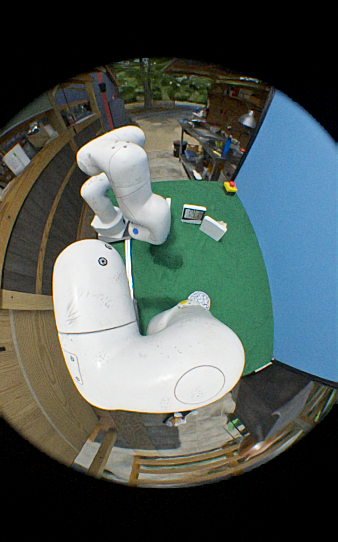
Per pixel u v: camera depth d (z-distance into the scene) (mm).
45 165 607
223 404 1049
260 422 292
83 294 76
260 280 534
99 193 330
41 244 839
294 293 357
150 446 769
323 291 200
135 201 219
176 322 104
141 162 146
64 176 1031
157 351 70
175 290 529
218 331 76
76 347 65
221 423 922
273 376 596
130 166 142
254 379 703
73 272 79
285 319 401
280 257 435
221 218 608
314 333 213
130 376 60
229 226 597
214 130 987
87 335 70
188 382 54
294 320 342
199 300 510
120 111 1735
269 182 366
